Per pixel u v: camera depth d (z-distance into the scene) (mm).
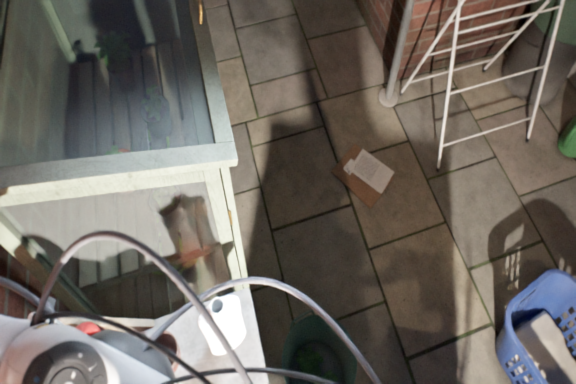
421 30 2285
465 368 1744
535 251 1995
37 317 449
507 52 2634
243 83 2491
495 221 2069
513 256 1982
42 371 351
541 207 2108
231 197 926
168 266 342
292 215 2078
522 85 2404
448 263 1964
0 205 719
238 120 2358
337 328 494
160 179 805
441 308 1863
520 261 1970
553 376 1650
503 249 1998
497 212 2093
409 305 1869
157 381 441
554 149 2280
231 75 2521
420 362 1755
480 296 1892
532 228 2052
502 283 1919
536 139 2312
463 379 1723
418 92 2467
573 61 2244
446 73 2542
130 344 442
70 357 363
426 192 2145
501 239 2023
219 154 817
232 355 347
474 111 2403
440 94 2461
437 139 2305
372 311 1856
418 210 2096
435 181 2177
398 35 2346
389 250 1993
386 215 2081
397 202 2117
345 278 1927
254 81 2498
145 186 806
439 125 2352
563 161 2243
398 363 1753
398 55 2189
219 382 872
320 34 2696
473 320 1838
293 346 1697
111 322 394
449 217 2078
